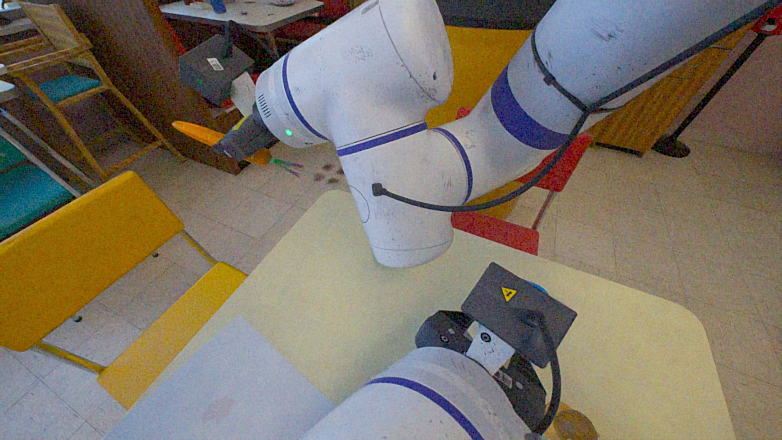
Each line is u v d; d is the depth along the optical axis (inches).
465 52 34.10
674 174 75.01
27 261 19.55
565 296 20.07
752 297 51.05
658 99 68.31
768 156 81.01
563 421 13.54
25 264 19.50
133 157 66.71
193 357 17.19
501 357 7.89
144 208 25.17
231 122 67.10
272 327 18.49
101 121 79.79
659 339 18.06
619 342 17.94
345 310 19.30
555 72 8.06
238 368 16.80
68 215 20.88
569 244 59.07
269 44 83.05
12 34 60.91
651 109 70.27
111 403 39.59
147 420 15.03
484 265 21.79
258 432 14.74
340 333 18.26
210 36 99.57
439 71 8.89
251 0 83.82
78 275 22.22
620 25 6.45
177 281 52.73
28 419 38.17
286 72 10.17
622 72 7.14
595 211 65.58
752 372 42.63
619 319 18.95
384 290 20.33
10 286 19.11
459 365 6.59
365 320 18.84
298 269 21.46
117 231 23.80
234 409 15.41
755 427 38.00
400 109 9.44
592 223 63.06
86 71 68.79
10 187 42.83
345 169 10.96
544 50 8.14
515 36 32.39
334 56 8.94
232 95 12.59
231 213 64.52
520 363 10.65
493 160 11.64
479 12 30.67
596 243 59.28
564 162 30.39
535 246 35.84
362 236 23.65
